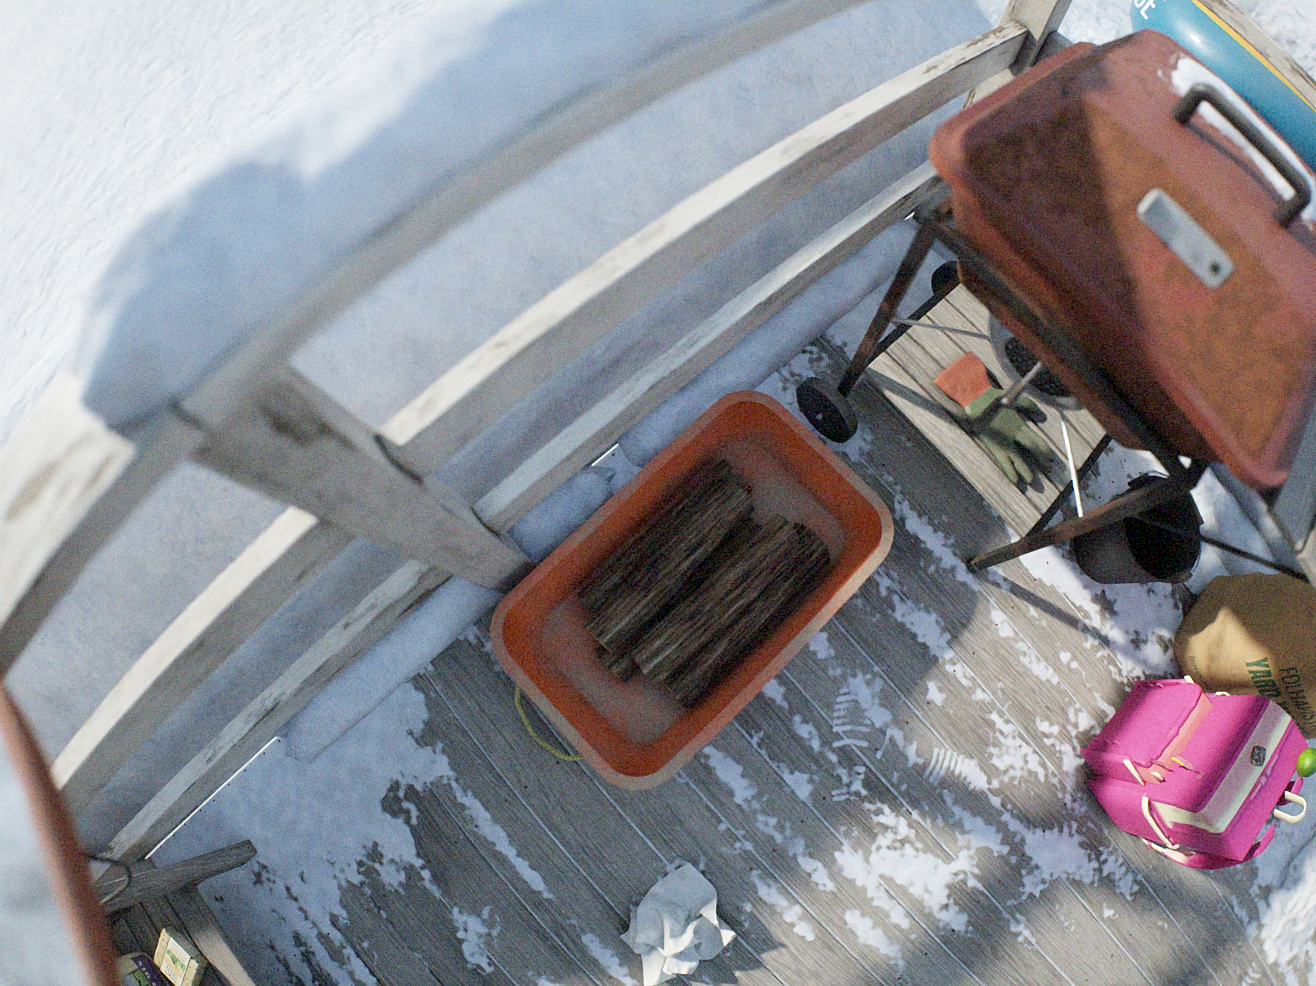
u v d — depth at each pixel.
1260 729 0.717
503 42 0.307
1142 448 0.631
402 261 0.354
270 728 0.874
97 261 1.099
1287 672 0.764
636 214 0.968
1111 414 0.644
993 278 0.634
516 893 1.019
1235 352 0.421
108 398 0.272
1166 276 0.444
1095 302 0.495
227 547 0.805
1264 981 0.795
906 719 1.088
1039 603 1.137
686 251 0.697
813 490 1.195
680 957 0.947
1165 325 0.463
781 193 0.736
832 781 1.062
